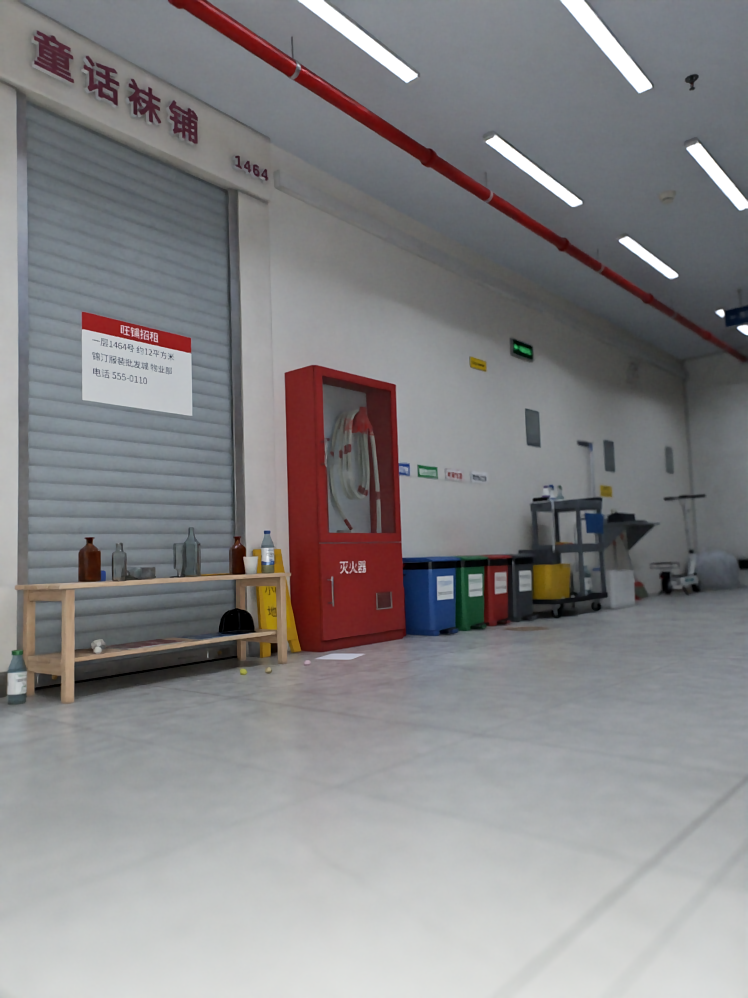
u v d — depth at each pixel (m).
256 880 1.189
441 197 5.170
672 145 4.637
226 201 4.203
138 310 3.719
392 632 4.545
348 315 4.840
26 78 3.290
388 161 4.681
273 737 2.143
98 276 3.561
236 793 1.637
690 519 9.596
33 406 3.272
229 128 4.147
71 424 3.397
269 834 1.385
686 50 3.775
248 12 3.401
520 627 5.065
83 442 3.434
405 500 5.137
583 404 7.446
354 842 1.330
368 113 3.901
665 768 1.716
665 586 7.863
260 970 0.931
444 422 5.573
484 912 1.057
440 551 5.401
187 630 3.773
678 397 9.625
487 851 1.270
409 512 5.160
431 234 5.642
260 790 1.652
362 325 4.939
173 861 1.279
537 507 6.243
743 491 9.292
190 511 3.844
